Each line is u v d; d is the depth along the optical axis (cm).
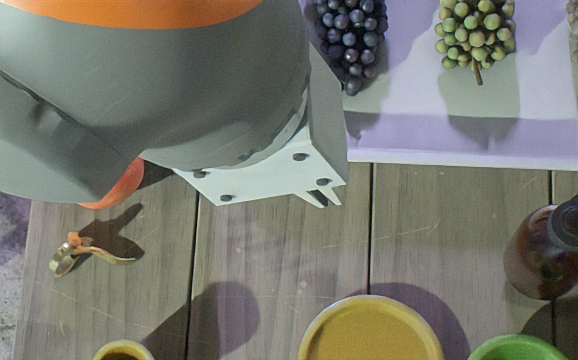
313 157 58.6
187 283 117.5
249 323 115.5
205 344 115.3
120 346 111.0
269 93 50.9
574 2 118.1
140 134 44.9
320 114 59.1
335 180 61.1
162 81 43.4
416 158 114.8
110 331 116.8
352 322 113.7
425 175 118.2
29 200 205.9
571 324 111.9
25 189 45.1
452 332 112.9
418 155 114.9
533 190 116.4
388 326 113.2
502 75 120.2
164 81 43.5
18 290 200.9
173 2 42.0
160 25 42.1
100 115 43.2
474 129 118.7
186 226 119.4
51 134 42.7
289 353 114.1
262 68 49.2
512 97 119.3
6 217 205.4
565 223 96.7
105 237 120.0
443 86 120.6
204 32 43.3
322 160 58.9
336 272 116.1
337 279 115.8
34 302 118.7
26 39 41.9
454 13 118.9
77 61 42.0
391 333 113.0
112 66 42.3
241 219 118.9
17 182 44.6
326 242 117.2
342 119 62.7
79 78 42.3
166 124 45.5
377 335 113.1
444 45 119.2
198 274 117.6
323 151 58.3
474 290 114.0
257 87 49.8
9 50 42.2
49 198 45.9
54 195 45.4
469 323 113.0
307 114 57.7
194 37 43.1
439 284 114.5
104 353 110.9
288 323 115.0
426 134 119.1
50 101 42.5
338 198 69.9
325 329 113.8
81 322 117.4
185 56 43.3
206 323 115.9
